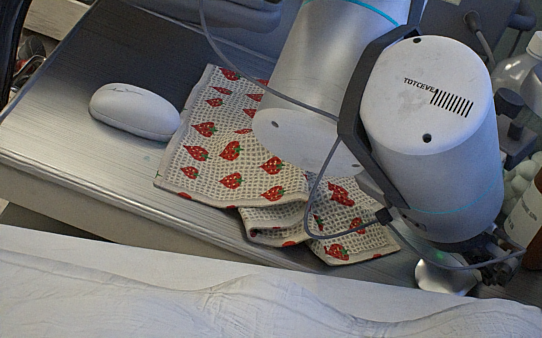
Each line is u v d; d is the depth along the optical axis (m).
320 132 0.671
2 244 0.728
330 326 0.662
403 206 0.729
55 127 0.908
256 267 0.737
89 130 0.925
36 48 2.313
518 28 1.219
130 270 0.715
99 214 0.875
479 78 0.628
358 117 0.683
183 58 1.112
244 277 0.671
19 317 0.517
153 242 0.884
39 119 0.910
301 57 0.697
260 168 0.933
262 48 1.219
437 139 0.617
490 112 0.634
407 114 0.629
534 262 0.999
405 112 0.630
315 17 0.712
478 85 0.625
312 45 0.698
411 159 0.636
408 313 0.703
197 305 0.635
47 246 0.731
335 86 0.680
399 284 0.904
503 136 0.833
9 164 0.849
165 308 0.551
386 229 0.962
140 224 0.874
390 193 0.715
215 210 0.893
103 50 1.060
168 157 0.927
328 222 0.929
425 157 0.629
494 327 0.647
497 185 0.734
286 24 1.198
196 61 1.118
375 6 0.707
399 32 0.689
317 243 0.885
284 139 0.702
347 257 0.904
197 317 0.603
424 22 1.177
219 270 0.726
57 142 0.890
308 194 0.891
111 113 0.937
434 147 0.619
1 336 0.491
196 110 1.015
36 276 0.678
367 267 0.908
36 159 0.858
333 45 0.693
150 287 0.692
